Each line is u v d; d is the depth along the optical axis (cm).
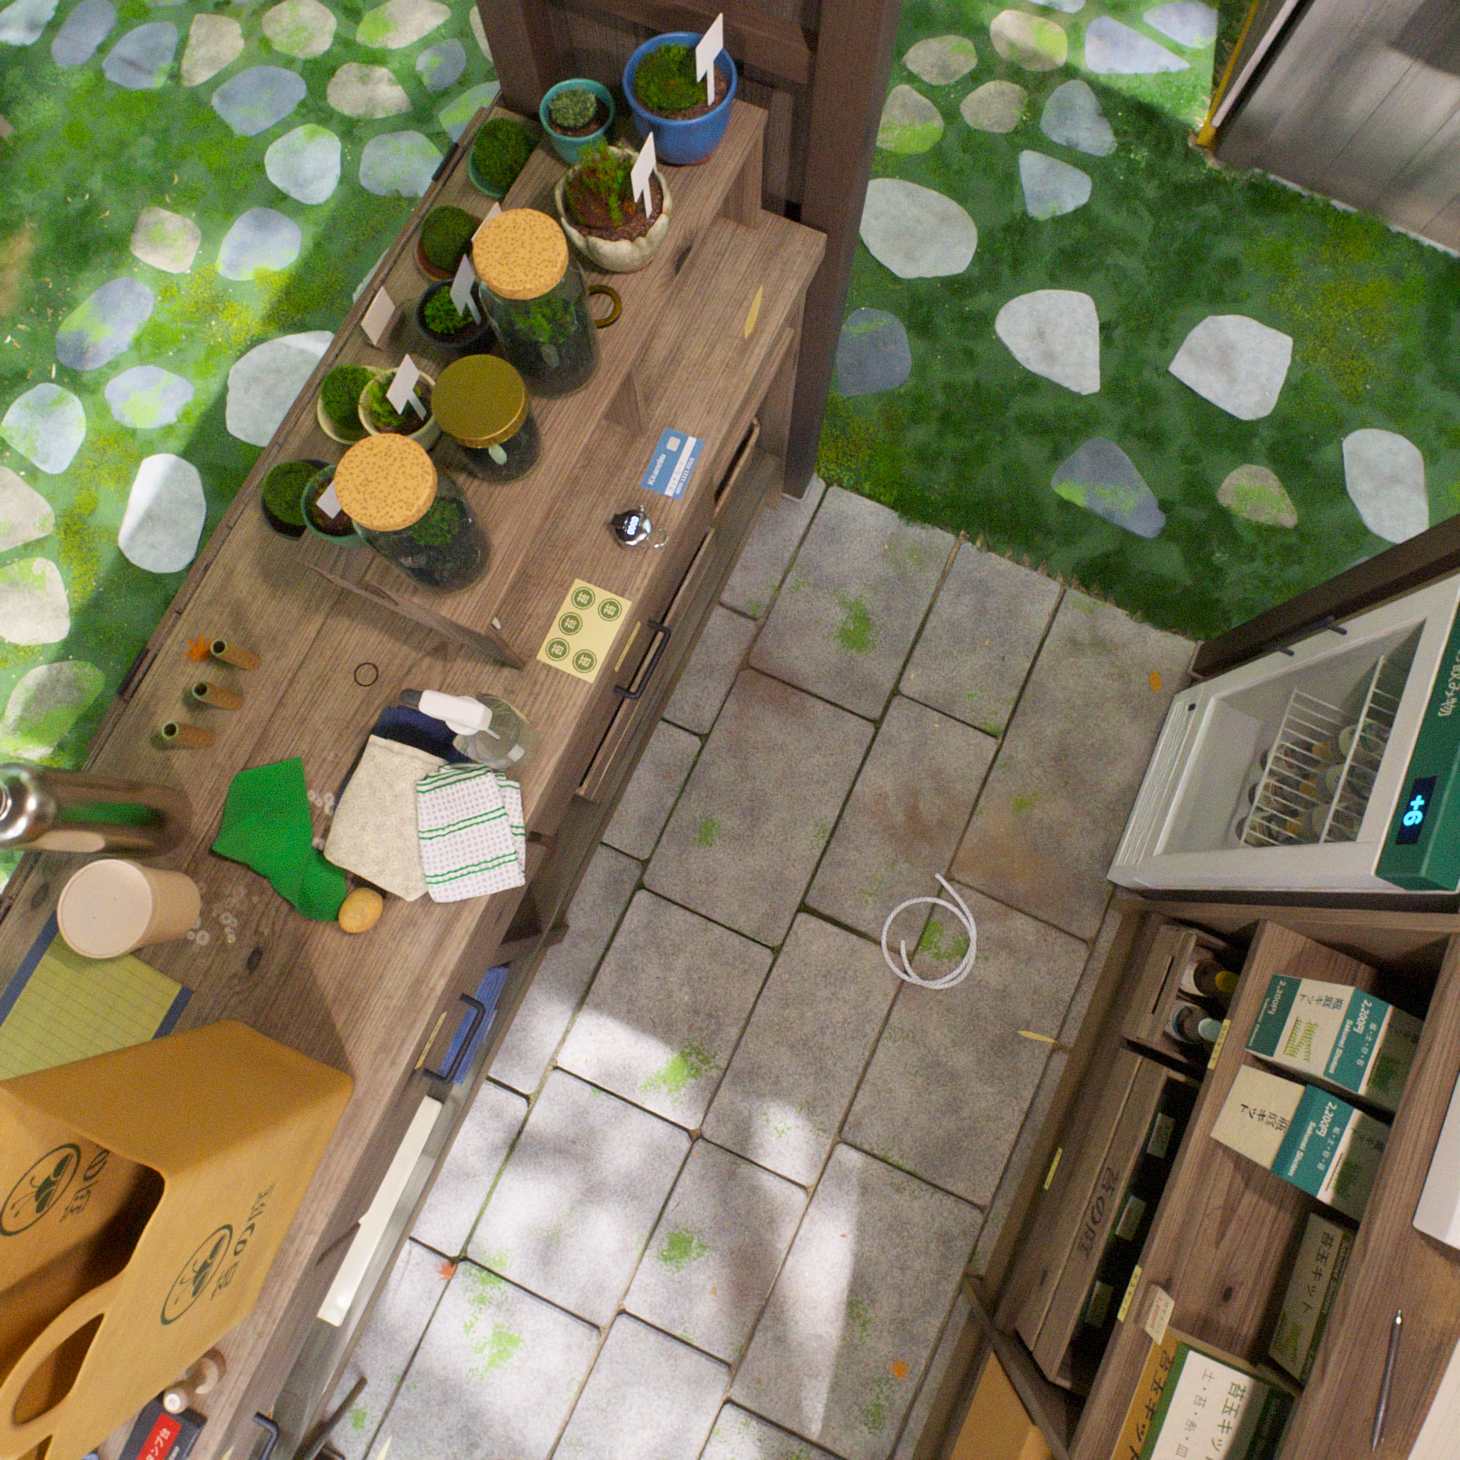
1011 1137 169.0
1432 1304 82.0
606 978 174.8
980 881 178.2
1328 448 196.0
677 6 93.8
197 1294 72.8
